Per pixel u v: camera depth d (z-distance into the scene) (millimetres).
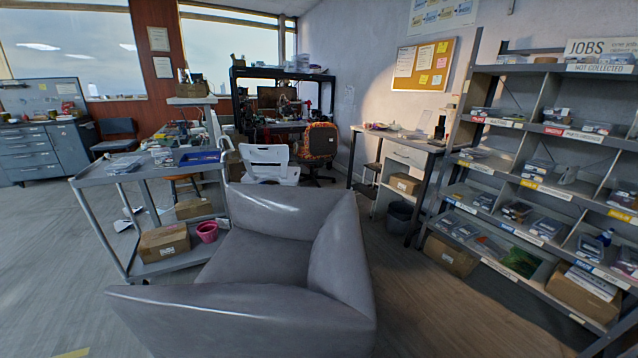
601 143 651
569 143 963
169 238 1209
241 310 431
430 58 1564
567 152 976
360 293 490
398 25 1778
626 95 739
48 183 2298
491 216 1063
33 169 2073
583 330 900
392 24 1832
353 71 2455
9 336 760
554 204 1055
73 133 2191
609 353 688
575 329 913
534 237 891
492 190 1318
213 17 2950
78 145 2256
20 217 1619
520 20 1038
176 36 2696
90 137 2463
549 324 962
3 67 2018
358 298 480
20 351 716
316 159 2356
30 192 2056
